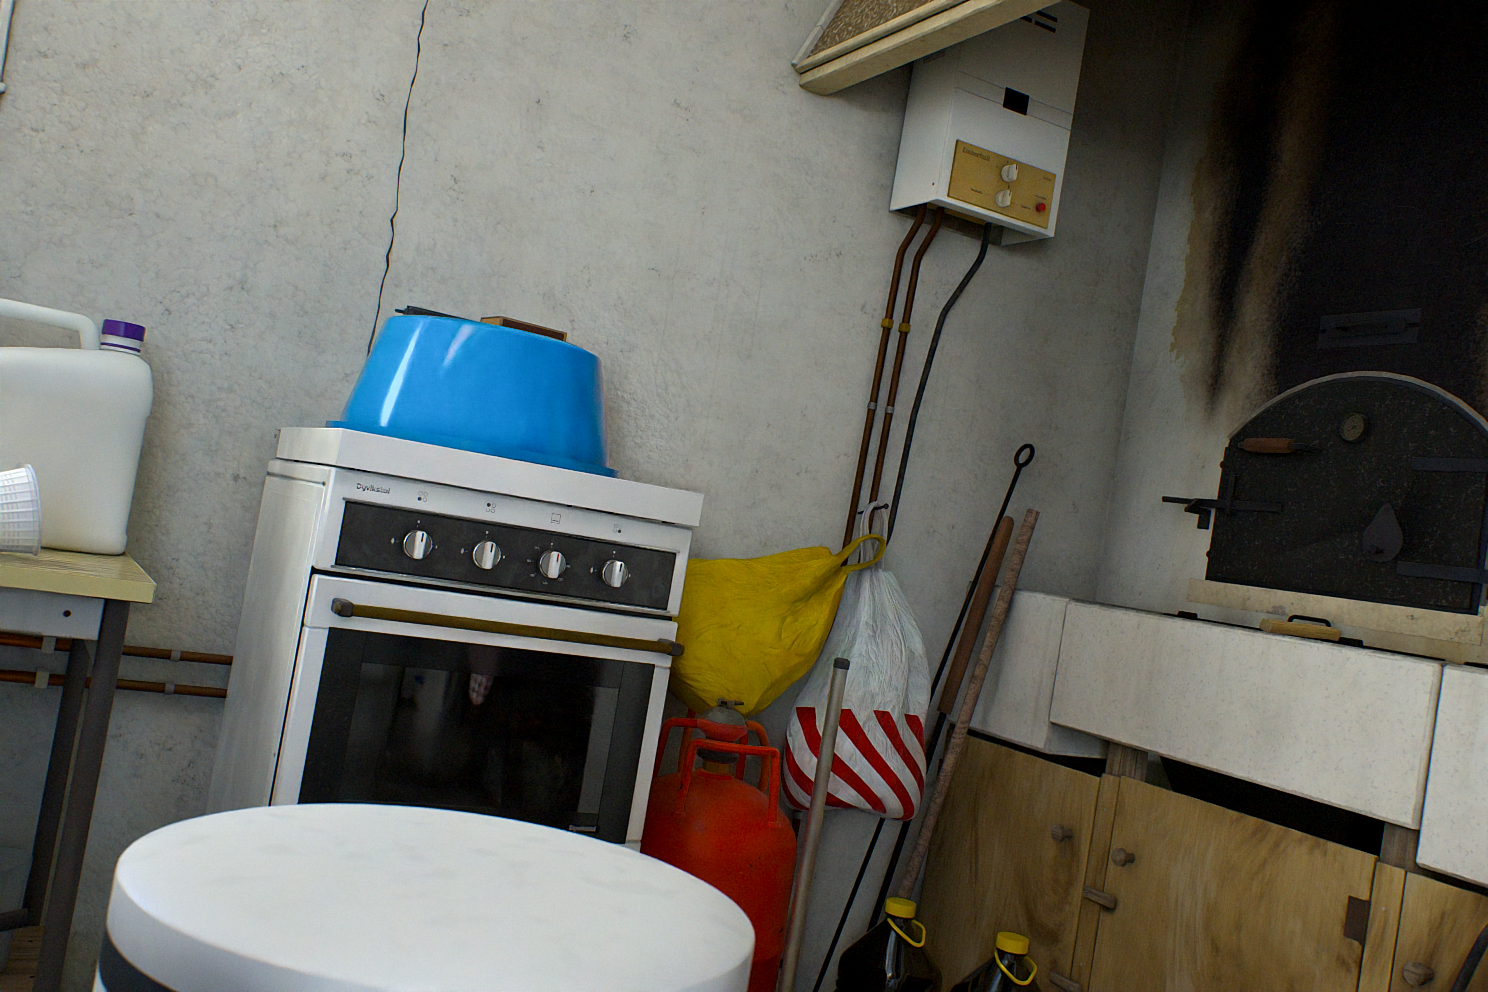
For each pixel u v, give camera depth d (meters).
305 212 2.122
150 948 0.638
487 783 2.184
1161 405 2.830
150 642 2.047
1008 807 2.531
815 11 2.528
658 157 2.394
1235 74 2.806
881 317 2.625
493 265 2.265
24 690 1.971
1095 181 2.859
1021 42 2.543
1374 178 2.467
